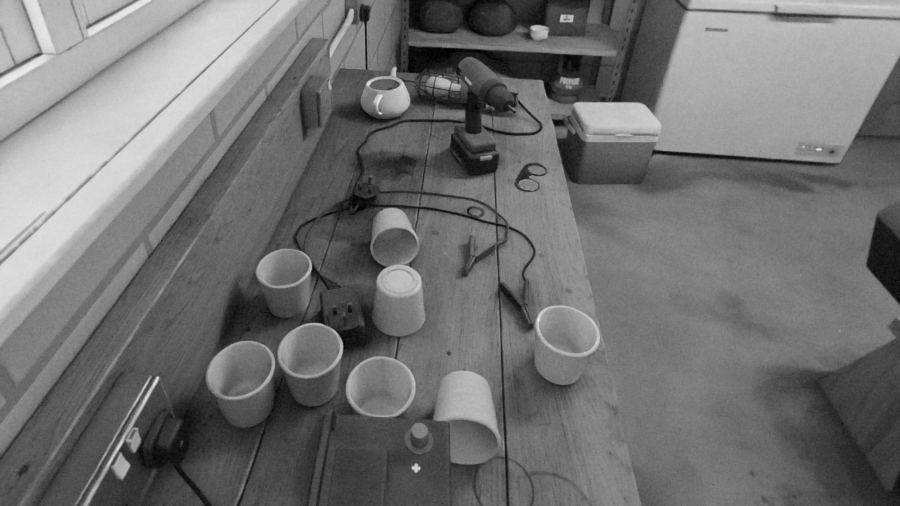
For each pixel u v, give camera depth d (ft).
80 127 2.090
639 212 8.201
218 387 2.268
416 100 4.832
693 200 8.459
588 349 2.419
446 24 9.856
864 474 4.959
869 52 8.095
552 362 2.352
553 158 4.035
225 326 2.672
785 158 9.226
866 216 8.141
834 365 5.947
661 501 4.768
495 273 3.032
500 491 2.061
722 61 8.468
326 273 3.025
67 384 1.707
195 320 2.339
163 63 2.619
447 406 2.094
